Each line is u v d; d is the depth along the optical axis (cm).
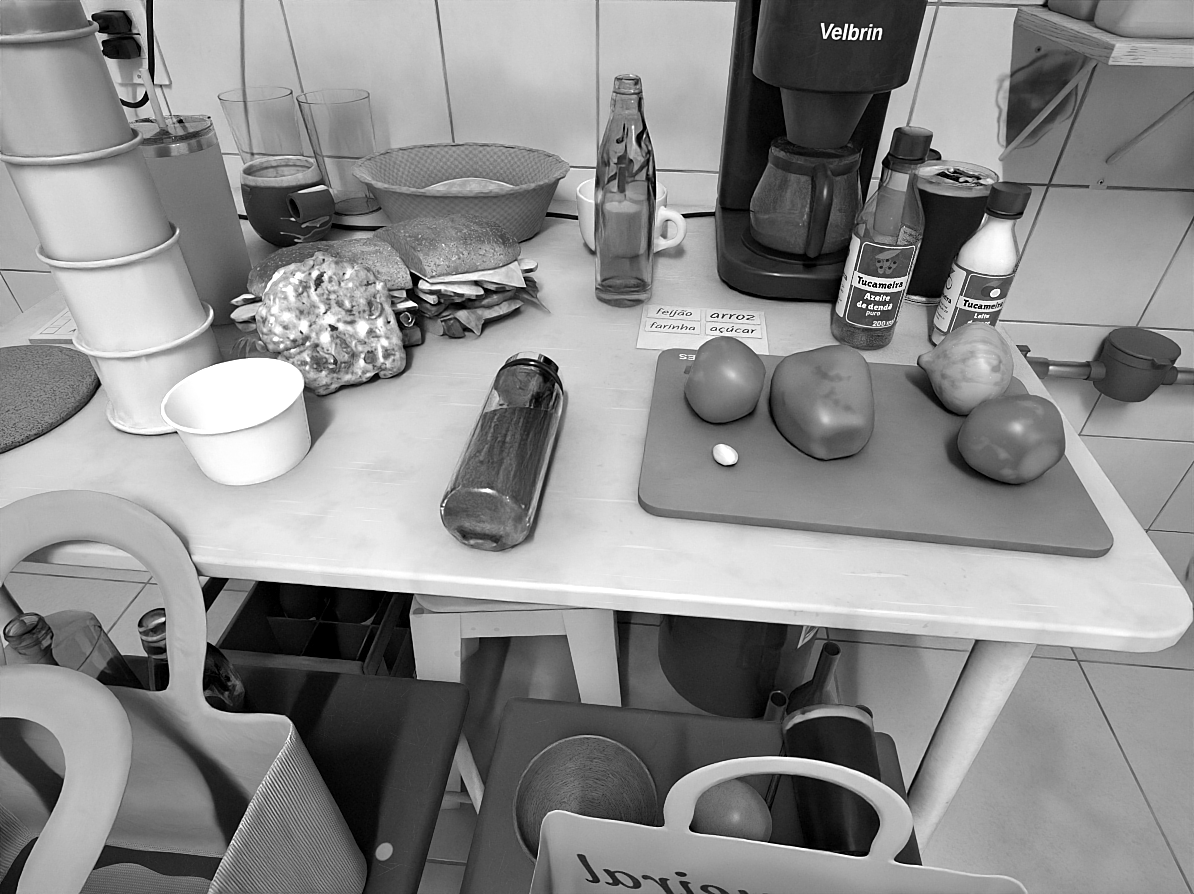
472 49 90.2
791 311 73.9
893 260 61.7
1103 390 104.6
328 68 93.2
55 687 43.4
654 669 127.8
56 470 53.1
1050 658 130.4
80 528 46.1
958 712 58.2
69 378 61.5
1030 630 42.9
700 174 97.1
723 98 90.9
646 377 63.8
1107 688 125.5
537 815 60.8
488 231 67.0
